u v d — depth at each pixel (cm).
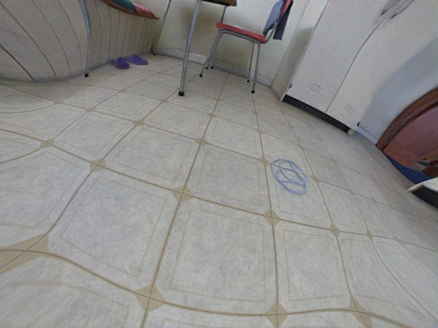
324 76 113.6
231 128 68.6
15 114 36.6
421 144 169.2
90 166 34.2
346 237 41.3
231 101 94.9
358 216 50.9
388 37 84.3
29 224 19.8
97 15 68.7
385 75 97.8
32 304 15.1
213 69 159.0
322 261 33.4
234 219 36.6
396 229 52.5
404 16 79.4
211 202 38.3
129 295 19.1
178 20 136.2
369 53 90.8
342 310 24.2
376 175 94.1
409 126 155.6
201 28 142.3
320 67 109.6
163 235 29.1
